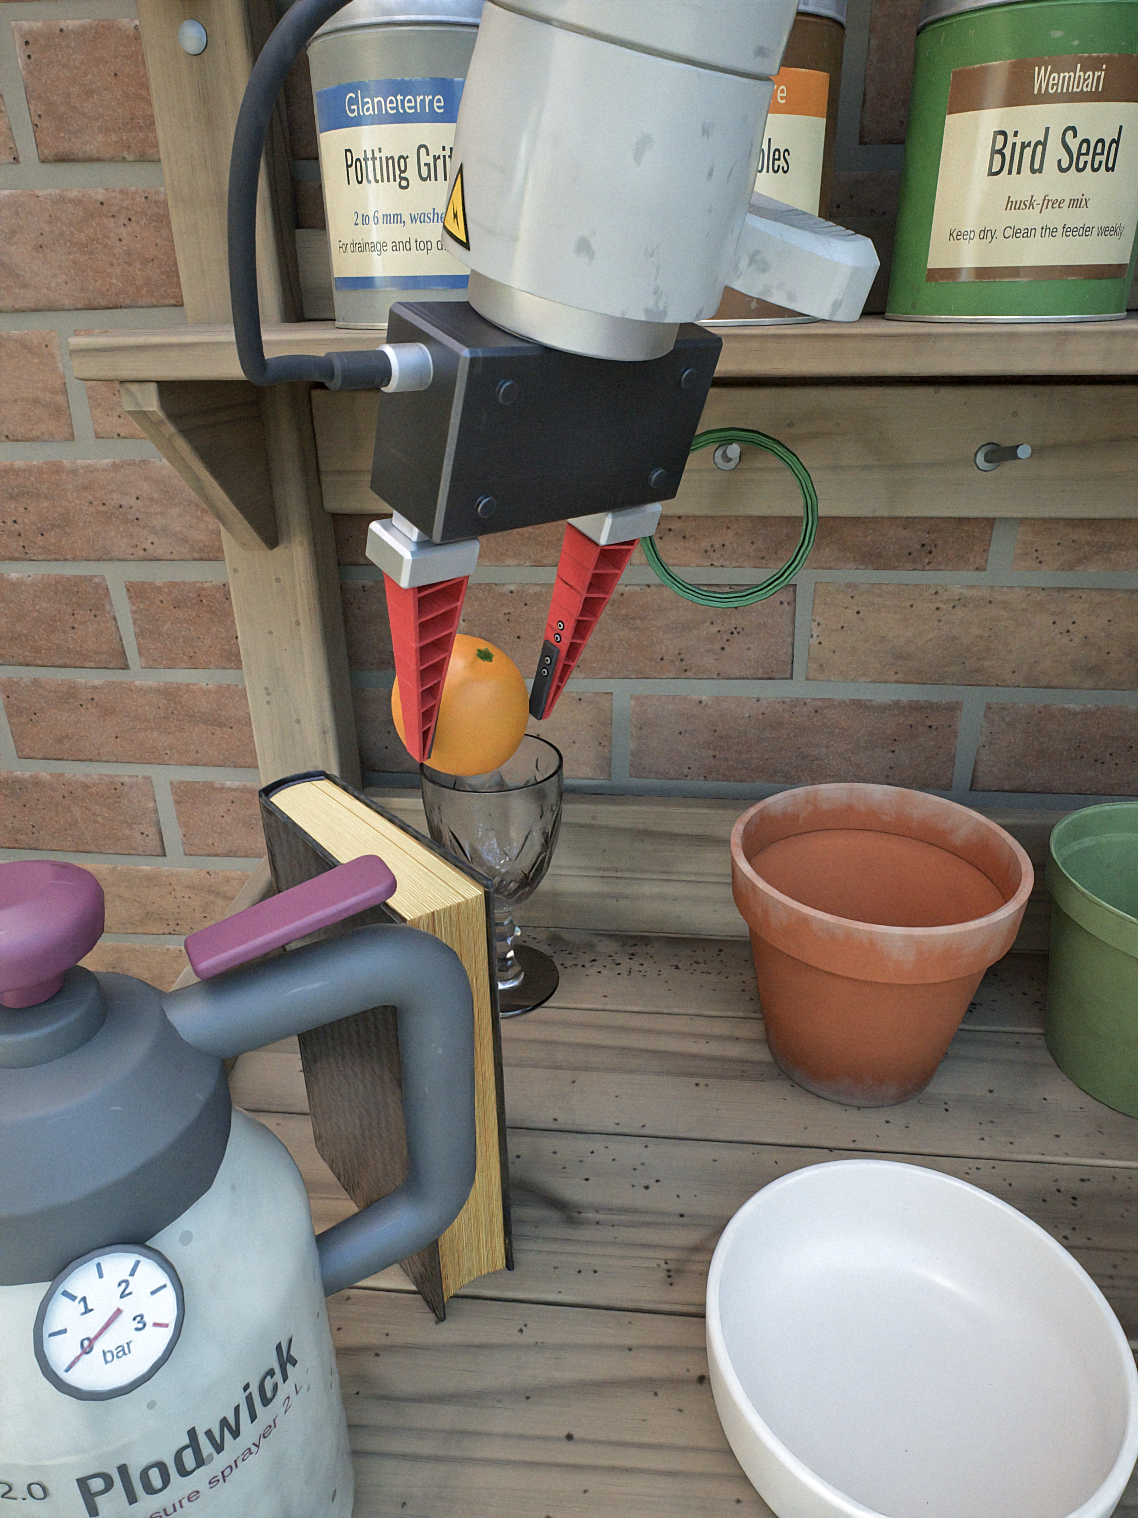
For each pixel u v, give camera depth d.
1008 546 0.605
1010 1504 0.367
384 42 0.391
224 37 0.479
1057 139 0.383
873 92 0.513
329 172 0.428
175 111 0.494
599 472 0.295
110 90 0.546
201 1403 0.274
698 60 0.212
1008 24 0.375
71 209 0.574
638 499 0.315
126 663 0.697
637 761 0.689
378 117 0.403
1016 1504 0.367
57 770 0.741
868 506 0.564
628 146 0.218
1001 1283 0.434
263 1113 0.558
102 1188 0.252
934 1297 0.442
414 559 0.276
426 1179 0.356
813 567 0.621
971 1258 0.443
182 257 0.522
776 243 0.269
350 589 0.657
